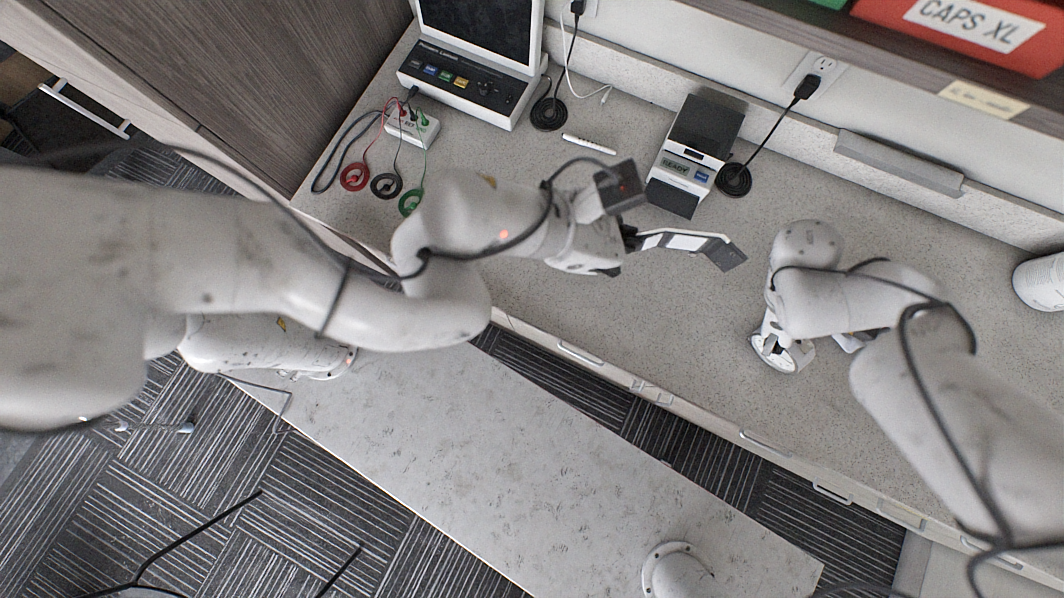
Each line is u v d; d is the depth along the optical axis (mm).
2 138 1975
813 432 758
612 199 382
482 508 707
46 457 1639
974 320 800
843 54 418
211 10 632
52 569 1543
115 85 634
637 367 792
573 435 732
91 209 218
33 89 2005
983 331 795
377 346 332
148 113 731
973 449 243
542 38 906
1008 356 783
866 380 336
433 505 710
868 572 1484
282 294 288
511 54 867
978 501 229
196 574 1528
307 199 892
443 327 346
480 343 1710
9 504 1600
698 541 688
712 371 788
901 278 427
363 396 756
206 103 685
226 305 274
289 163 899
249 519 1569
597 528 696
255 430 1646
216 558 1540
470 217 328
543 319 819
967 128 686
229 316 489
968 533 247
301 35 791
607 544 690
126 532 1567
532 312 822
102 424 1324
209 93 682
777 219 858
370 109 943
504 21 808
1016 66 386
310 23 797
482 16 821
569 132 917
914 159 770
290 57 789
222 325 480
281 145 859
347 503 1575
